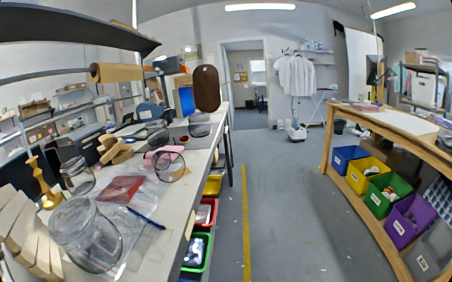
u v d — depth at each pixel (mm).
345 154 1452
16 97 871
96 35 581
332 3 1984
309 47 2550
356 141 2232
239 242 1009
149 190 341
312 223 1033
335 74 2777
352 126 2837
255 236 1041
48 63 1486
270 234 1034
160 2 1999
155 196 319
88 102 2672
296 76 2102
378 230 617
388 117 700
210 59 2936
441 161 212
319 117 3200
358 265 542
